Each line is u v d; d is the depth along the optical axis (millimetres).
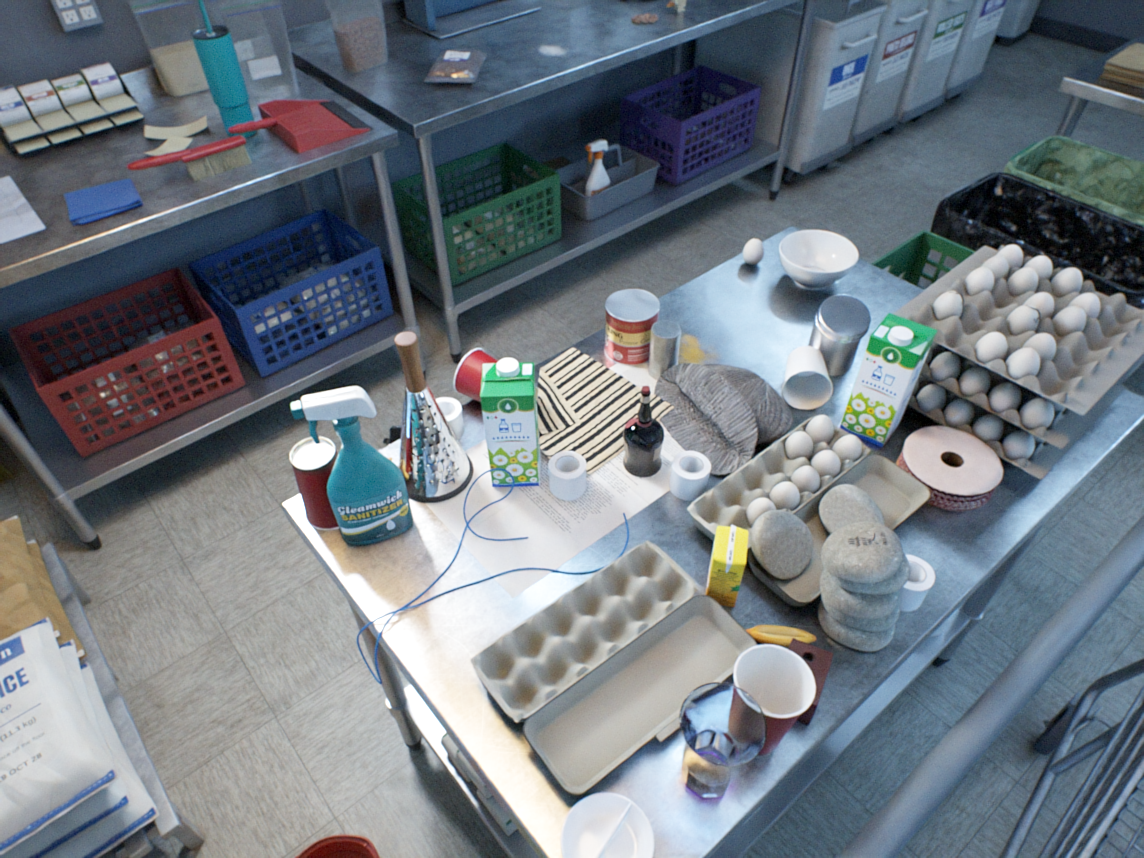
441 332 2917
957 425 1228
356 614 1379
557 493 1179
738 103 3120
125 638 2054
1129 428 1254
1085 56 4547
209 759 1825
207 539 2274
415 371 1062
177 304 2425
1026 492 1169
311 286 2326
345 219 2936
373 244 2422
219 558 2225
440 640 1024
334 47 2518
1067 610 1044
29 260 1693
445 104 2190
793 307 1499
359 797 1756
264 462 2480
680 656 994
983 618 2026
